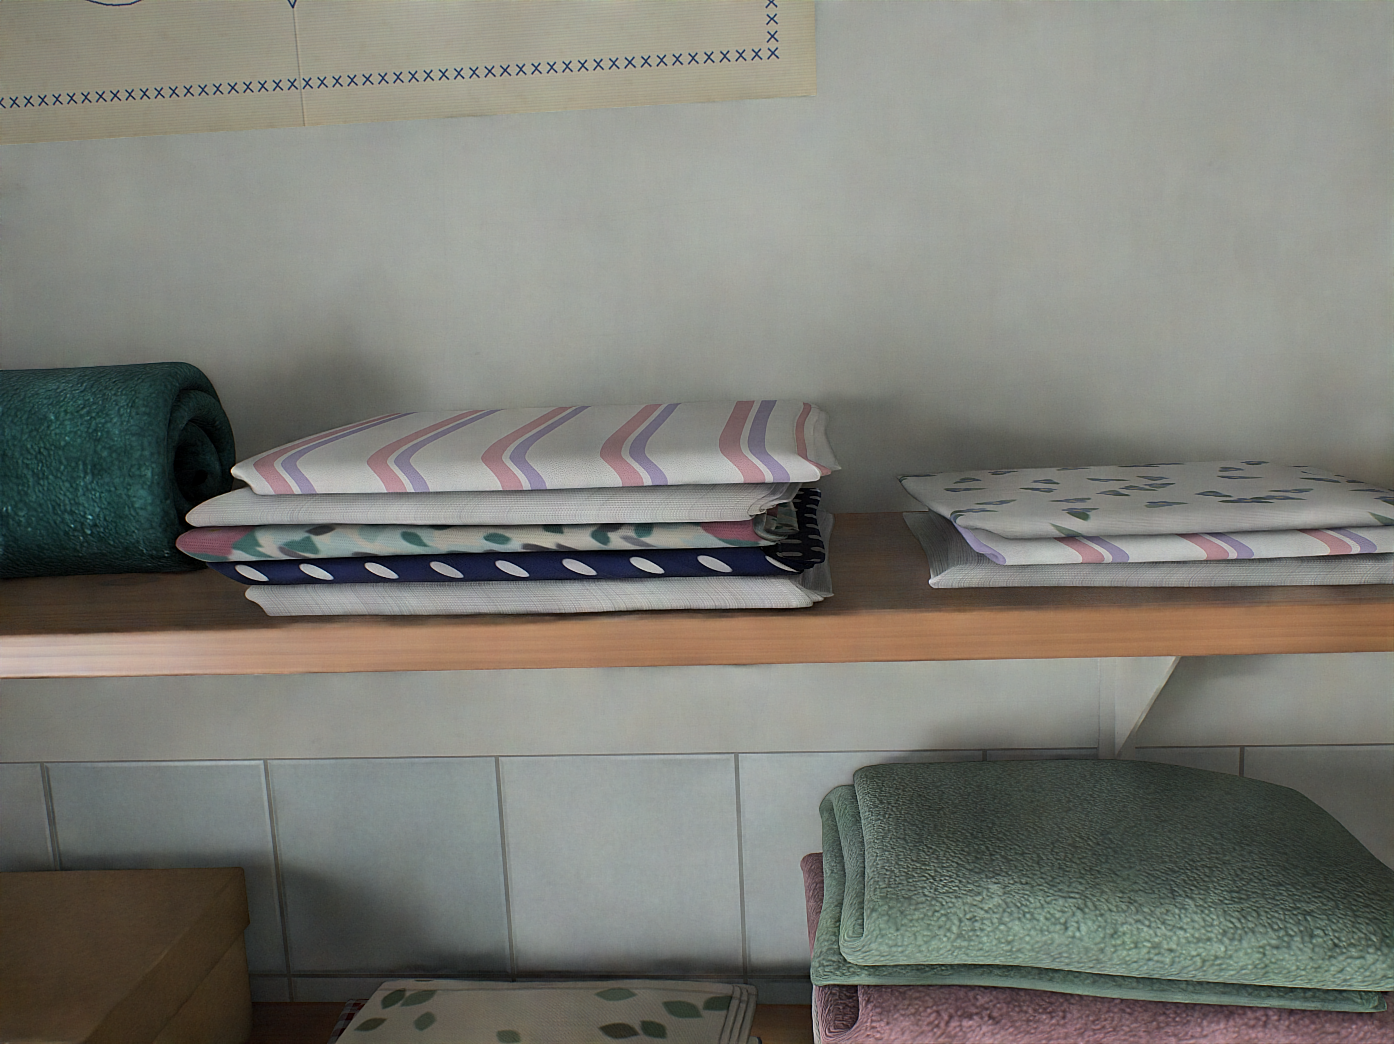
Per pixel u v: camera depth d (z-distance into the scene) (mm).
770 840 772
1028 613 480
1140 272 694
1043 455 716
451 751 779
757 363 720
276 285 736
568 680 764
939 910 536
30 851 817
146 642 513
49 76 724
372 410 745
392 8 701
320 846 798
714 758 765
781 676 752
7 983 642
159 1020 658
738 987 722
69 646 516
